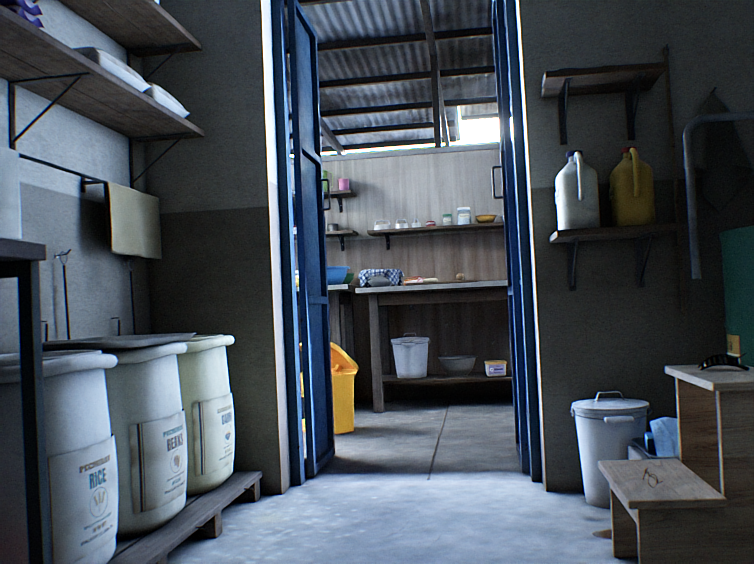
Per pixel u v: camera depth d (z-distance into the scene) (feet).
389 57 18.903
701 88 8.256
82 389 5.255
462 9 16.288
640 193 7.715
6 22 5.156
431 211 17.206
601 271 8.363
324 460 10.251
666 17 8.332
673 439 6.696
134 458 6.196
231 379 8.953
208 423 7.713
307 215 10.375
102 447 5.407
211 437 7.741
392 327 17.263
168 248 9.114
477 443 11.479
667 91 8.214
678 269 8.242
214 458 7.777
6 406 4.804
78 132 7.622
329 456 10.598
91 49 6.587
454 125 24.329
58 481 4.909
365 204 17.434
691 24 8.290
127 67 7.139
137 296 8.803
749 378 5.069
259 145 8.982
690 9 8.295
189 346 7.576
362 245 17.417
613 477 5.699
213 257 9.027
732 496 5.007
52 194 7.086
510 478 9.109
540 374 8.430
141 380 6.350
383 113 23.560
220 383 8.059
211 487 7.794
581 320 8.381
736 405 5.020
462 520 7.448
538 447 8.857
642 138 8.337
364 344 17.347
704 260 8.204
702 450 6.065
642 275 8.181
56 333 7.036
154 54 9.010
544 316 8.441
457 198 17.127
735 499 5.003
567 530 6.939
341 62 19.133
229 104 9.052
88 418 5.290
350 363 13.049
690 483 5.379
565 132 8.450
